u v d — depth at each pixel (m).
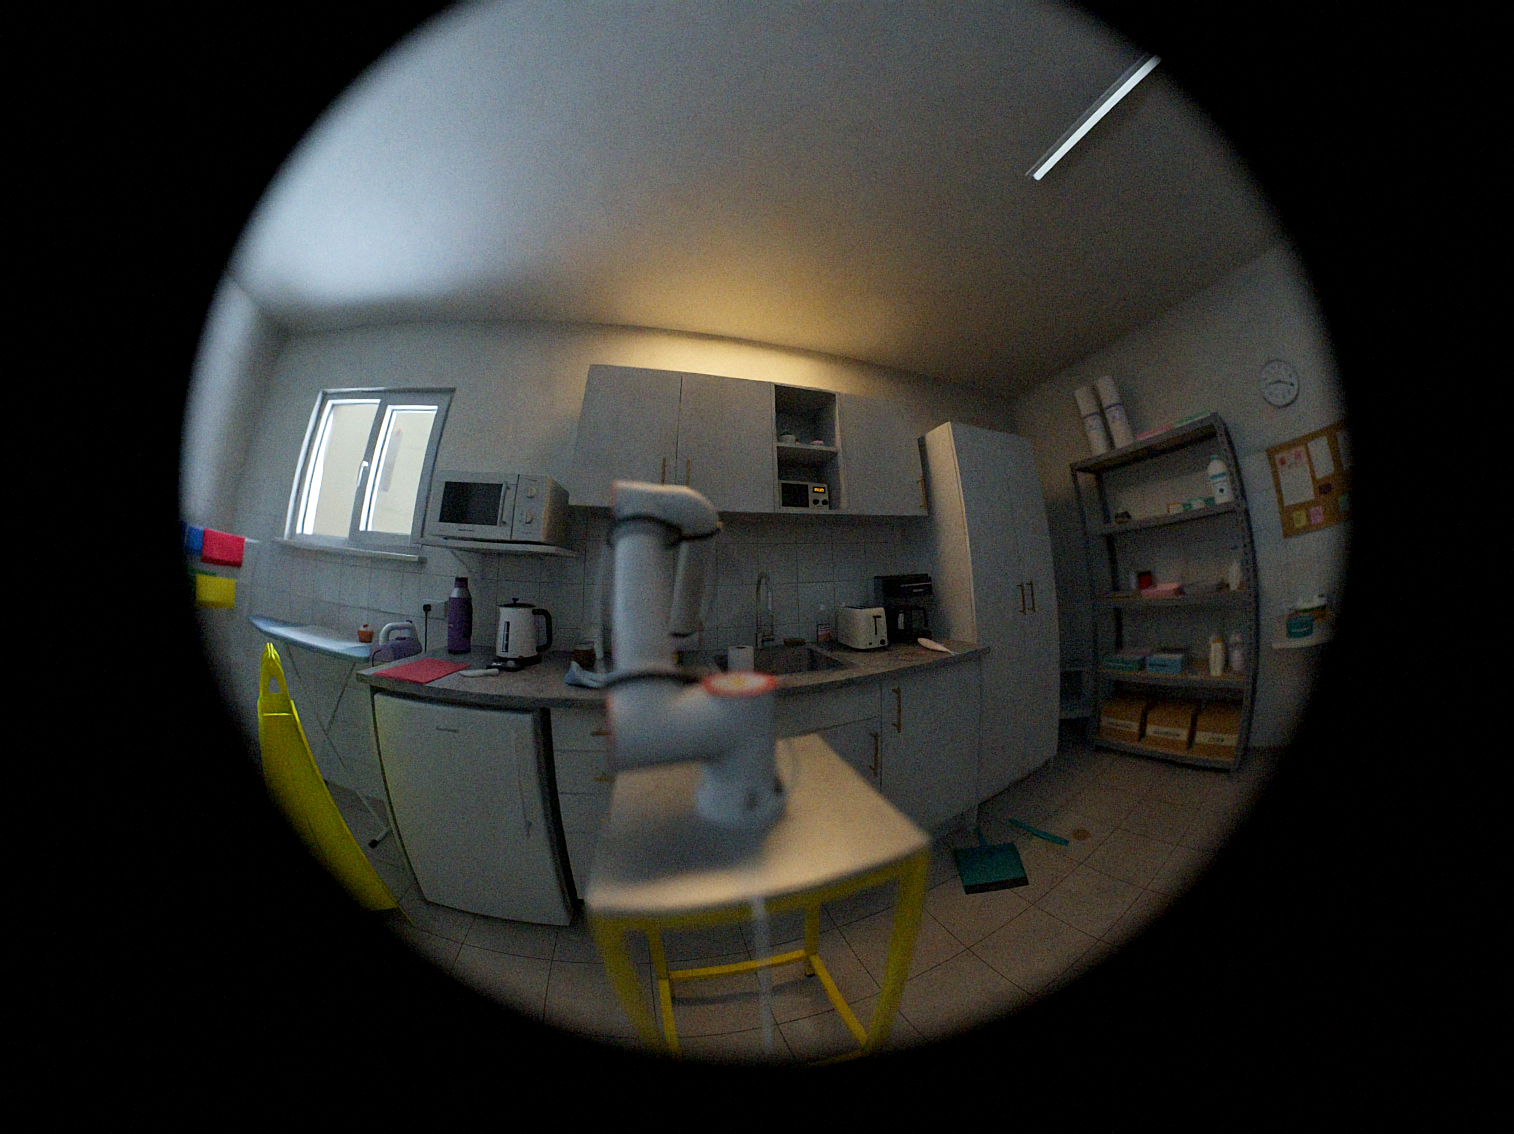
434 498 0.981
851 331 1.876
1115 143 0.597
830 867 0.299
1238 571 0.894
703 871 0.294
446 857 0.514
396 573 1.138
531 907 0.543
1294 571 0.635
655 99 0.691
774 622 1.600
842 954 0.547
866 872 0.292
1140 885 0.382
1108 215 0.896
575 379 1.602
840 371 2.082
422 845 0.498
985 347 1.943
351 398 1.229
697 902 0.243
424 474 1.294
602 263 1.321
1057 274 1.285
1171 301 1.215
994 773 1.199
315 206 0.530
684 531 0.702
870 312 1.713
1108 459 1.640
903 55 0.550
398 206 0.760
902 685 1.099
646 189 1.006
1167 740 0.962
